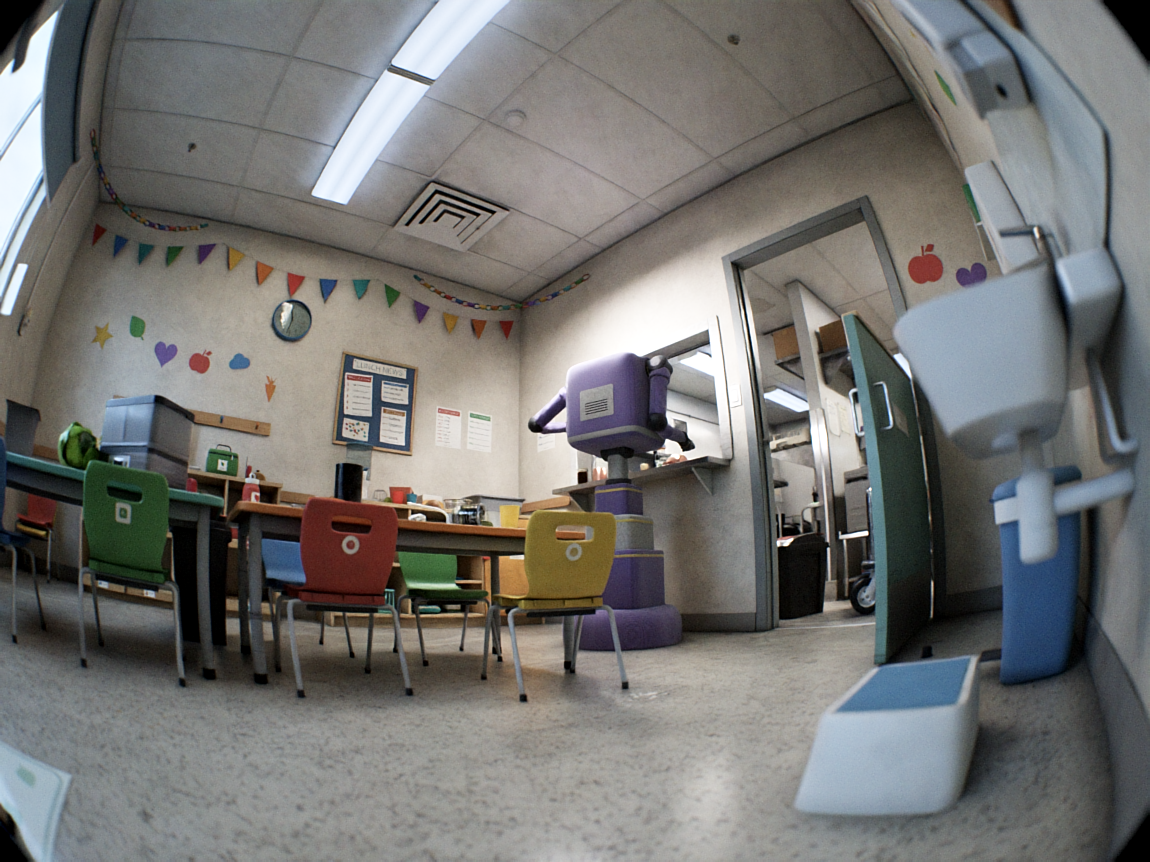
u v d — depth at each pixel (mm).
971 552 1670
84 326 2105
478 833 497
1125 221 172
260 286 3109
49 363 1873
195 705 758
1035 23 117
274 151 2399
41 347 1789
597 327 3784
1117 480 340
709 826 494
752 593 2532
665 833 491
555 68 2124
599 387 2626
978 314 411
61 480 806
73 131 1080
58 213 1442
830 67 1885
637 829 511
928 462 1903
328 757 694
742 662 1660
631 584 2336
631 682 1500
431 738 900
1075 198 289
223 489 2730
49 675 476
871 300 4355
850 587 3700
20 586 1048
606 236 3667
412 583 2091
